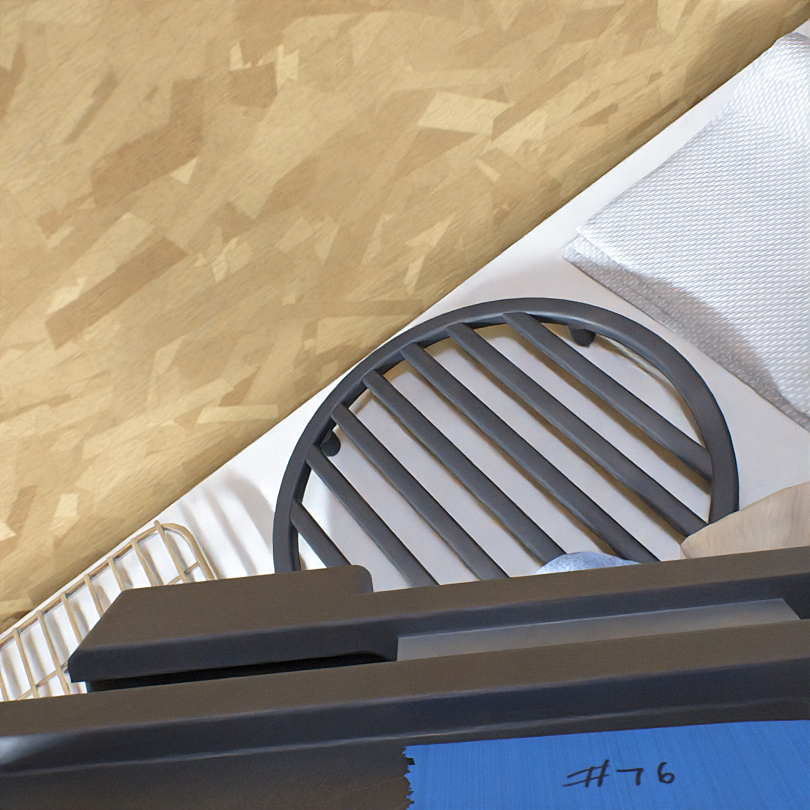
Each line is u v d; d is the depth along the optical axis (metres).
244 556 0.403
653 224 0.410
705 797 0.070
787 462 0.340
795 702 0.082
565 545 0.354
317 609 0.104
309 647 0.101
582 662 0.085
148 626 0.105
